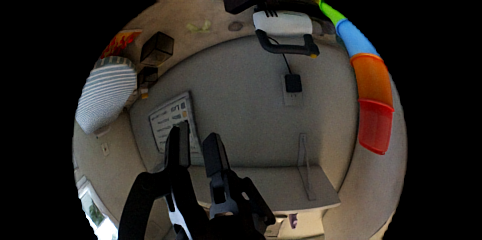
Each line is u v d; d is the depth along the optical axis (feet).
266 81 0.999
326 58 0.623
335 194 0.682
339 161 1.089
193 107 1.340
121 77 0.300
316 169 1.132
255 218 0.264
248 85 1.067
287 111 1.078
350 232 0.509
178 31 0.403
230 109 1.237
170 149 0.180
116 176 1.434
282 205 0.800
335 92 0.782
